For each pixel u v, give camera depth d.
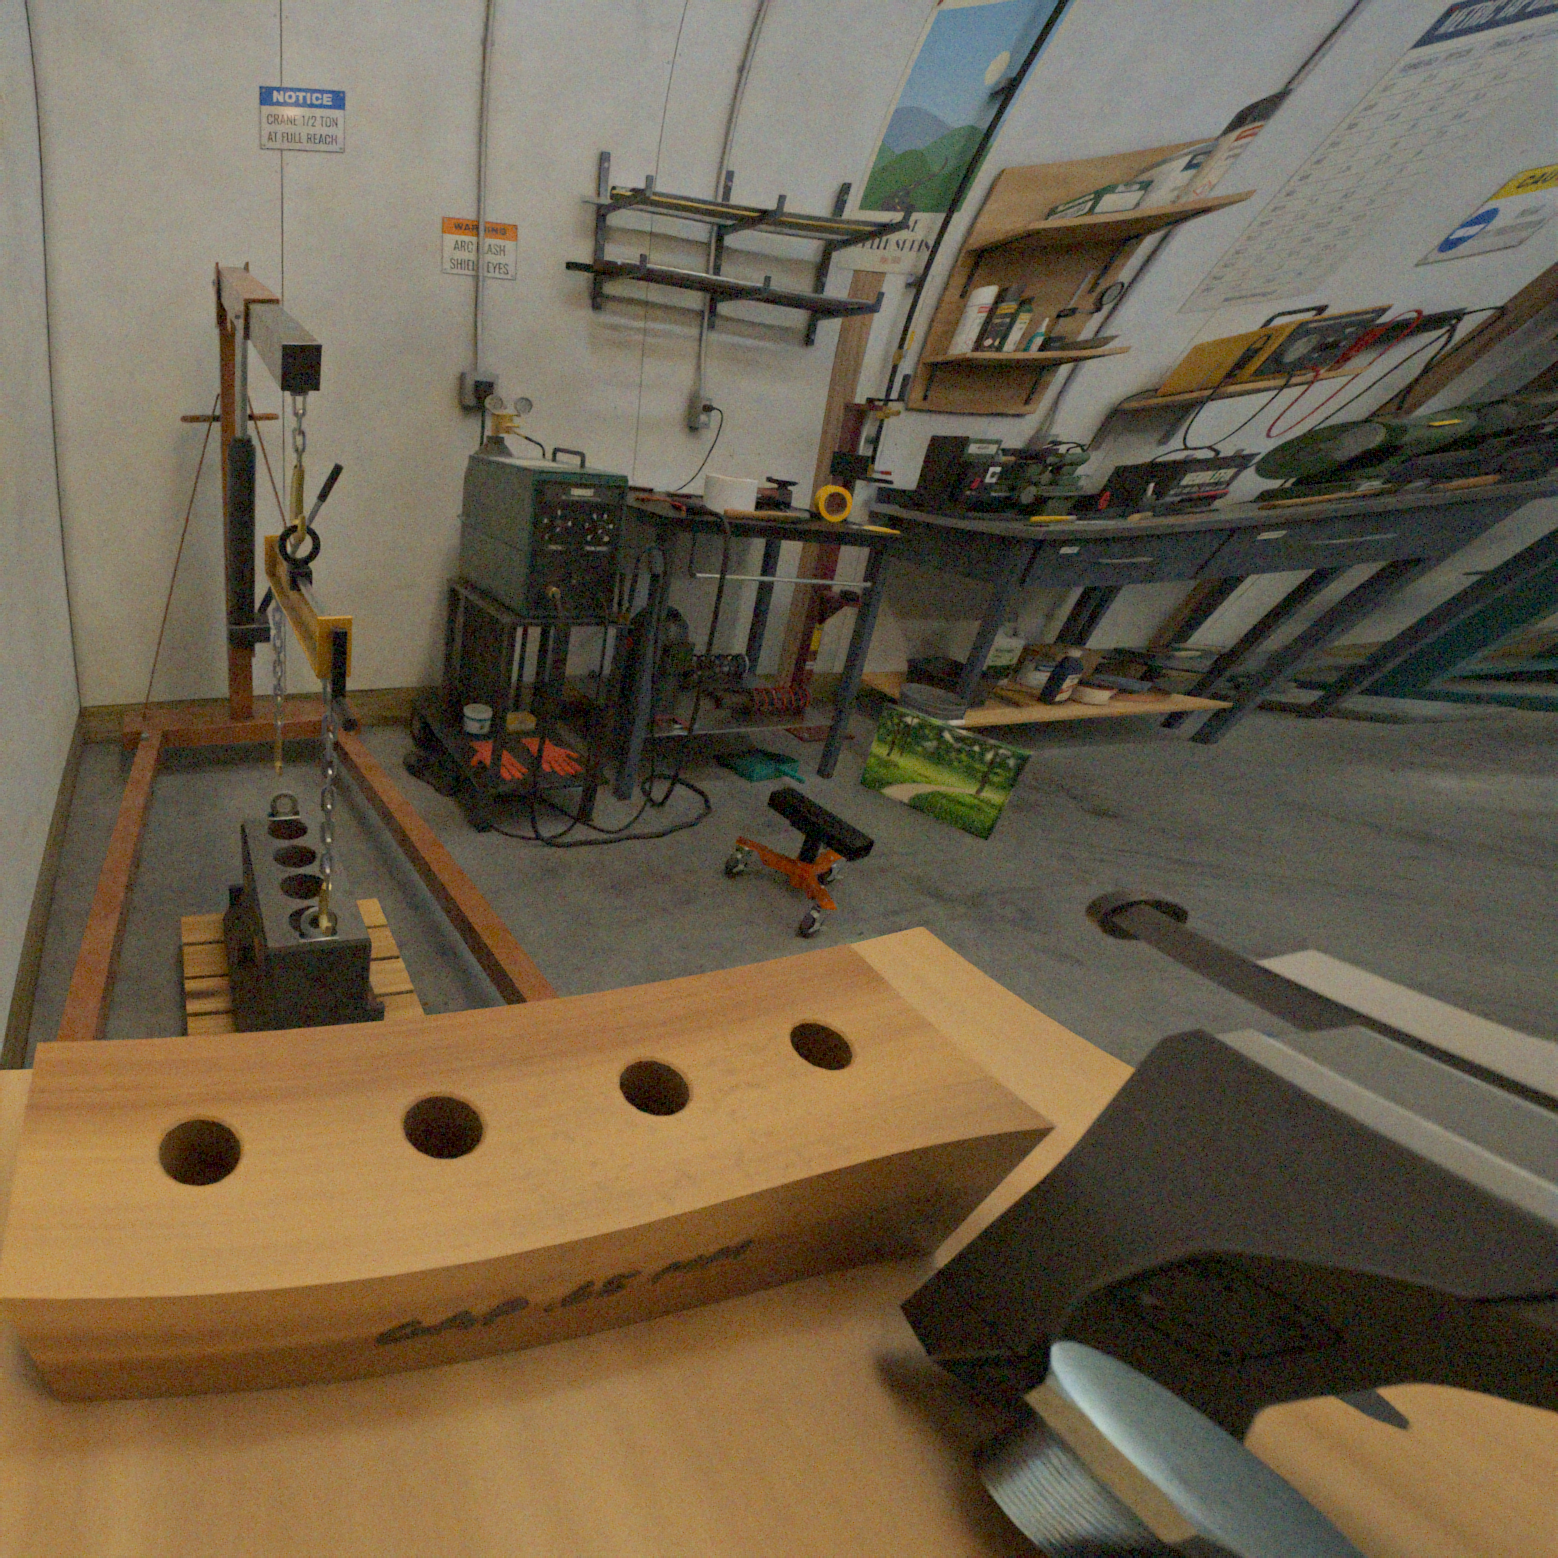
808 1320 0.145
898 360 2.266
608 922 1.690
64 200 1.803
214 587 2.396
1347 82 2.172
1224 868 1.784
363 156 1.852
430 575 2.478
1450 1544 0.131
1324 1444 0.138
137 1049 0.166
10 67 1.388
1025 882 1.724
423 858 1.645
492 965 1.359
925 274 2.147
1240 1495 0.103
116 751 2.529
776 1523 0.117
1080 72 2.012
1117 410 2.532
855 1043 0.155
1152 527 1.986
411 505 2.364
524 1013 0.175
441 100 1.799
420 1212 0.128
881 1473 0.124
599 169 1.928
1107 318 2.354
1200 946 0.134
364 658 2.578
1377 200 2.343
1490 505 2.158
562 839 2.019
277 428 2.200
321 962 1.130
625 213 1.996
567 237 2.018
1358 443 2.422
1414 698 2.947
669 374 2.255
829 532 1.832
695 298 2.141
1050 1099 0.194
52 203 1.801
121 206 1.836
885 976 0.247
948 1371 0.127
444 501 2.371
